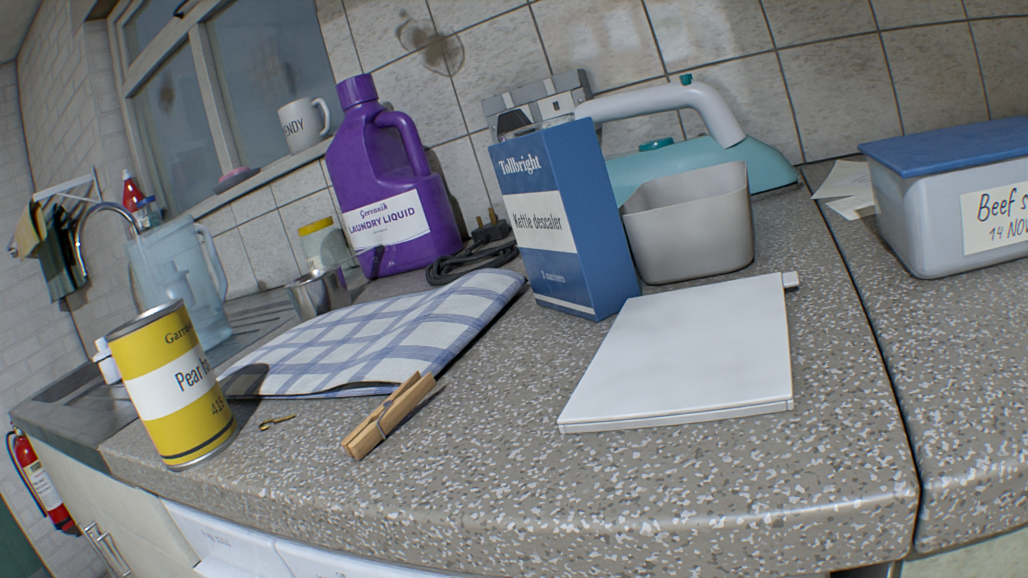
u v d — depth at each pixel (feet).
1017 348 0.538
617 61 2.298
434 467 0.844
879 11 1.759
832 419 0.622
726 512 0.550
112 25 4.068
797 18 1.928
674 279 1.299
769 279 1.068
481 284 1.560
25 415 2.383
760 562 0.541
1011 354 0.536
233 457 1.076
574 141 1.161
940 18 1.636
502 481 0.756
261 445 1.105
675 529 0.569
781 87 2.064
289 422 1.195
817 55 1.951
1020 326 0.574
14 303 4.993
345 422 1.112
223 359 2.044
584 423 0.812
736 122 1.801
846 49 1.887
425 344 1.283
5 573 3.659
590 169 1.184
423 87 2.686
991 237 0.746
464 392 1.093
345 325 1.726
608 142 2.443
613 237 1.224
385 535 0.777
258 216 3.456
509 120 2.382
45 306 5.494
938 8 1.623
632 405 0.797
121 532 2.090
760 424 0.679
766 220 1.562
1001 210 0.722
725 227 1.197
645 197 1.631
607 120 2.006
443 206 2.523
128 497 1.679
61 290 4.977
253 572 1.334
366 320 1.699
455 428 0.955
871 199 1.405
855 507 0.475
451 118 2.689
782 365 0.748
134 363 1.003
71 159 4.575
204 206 3.588
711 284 1.152
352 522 0.801
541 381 1.037
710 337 0.920
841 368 0.719
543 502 0.681
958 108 1.739
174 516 1.481
